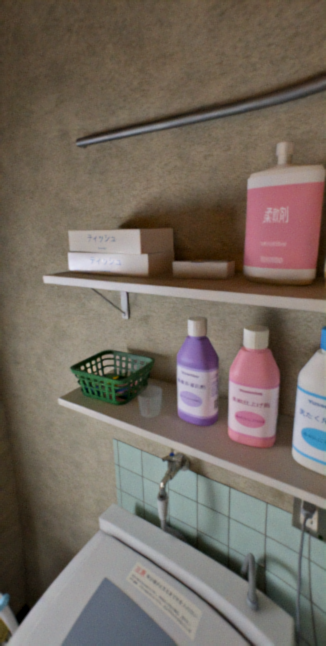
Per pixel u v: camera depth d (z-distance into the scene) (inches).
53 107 37.14
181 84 28.86
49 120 37.91
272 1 24.61
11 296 50.29
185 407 29.60
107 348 41.71
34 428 55.74
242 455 25.55
